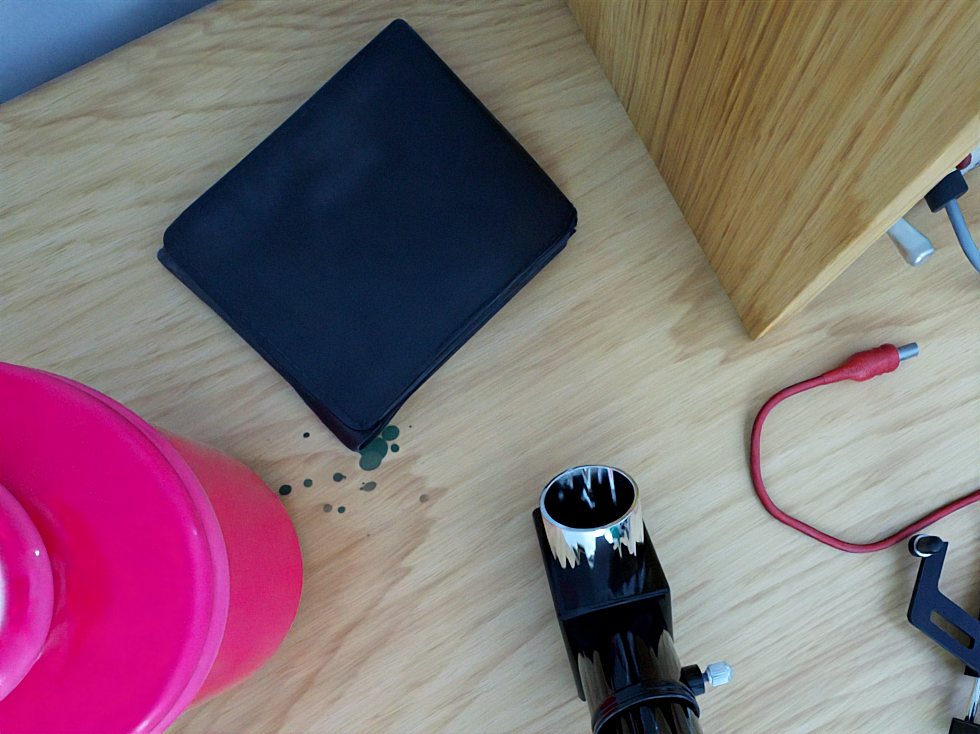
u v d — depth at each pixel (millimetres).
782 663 276
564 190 254
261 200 226
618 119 255
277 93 238
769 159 191
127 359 235
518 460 257
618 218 257
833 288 271
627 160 257
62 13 229
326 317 231
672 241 261
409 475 251
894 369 270
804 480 274
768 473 271
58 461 152
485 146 236
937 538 261
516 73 249
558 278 255
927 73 131
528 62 250
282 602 220
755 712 276
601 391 260
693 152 227
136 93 231
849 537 278
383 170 231
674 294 262
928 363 279
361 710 253
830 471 275
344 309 232
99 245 232
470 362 252
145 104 232
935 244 277
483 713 259
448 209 235
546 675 262
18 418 151
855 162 162
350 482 248
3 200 227
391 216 233
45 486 151
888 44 135
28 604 136
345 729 252
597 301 258
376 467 249
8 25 223
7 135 226
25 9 222
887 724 285
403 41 230
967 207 278
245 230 226
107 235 232
